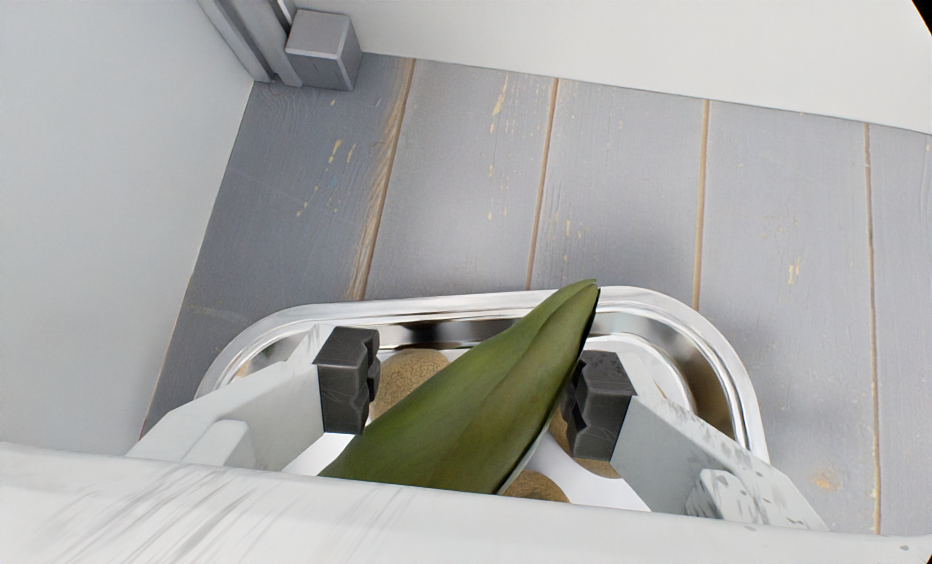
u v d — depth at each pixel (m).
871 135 0.215
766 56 0.189
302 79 0.223
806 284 0.199
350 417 0.083
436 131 0.221
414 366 0.150
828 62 0.186
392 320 0.185
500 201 0.212
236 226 0.212
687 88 0.216
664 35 0.188
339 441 0.188
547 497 0.144
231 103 0.215
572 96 0.224
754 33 0.179
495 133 0.220
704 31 0.182
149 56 0.162
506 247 0.206
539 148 0.217
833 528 0.177
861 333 0.193
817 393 0.188
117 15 0.147
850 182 0.209
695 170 0.213
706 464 0.063
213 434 0.059
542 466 0.184
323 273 0.206
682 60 0.200
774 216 0.207
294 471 0.186
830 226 0.205
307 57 0.205
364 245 0.208
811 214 0.206
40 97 0.127
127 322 0.173
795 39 0.178
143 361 0.185
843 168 0.211
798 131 0.216
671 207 0.209
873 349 0.192
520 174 0.215
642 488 0.076
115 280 0.164
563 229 0.208
